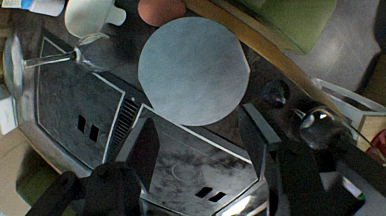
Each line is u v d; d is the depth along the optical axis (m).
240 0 0.495
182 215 0.435
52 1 0.184
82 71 0.281
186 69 0.192
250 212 0.418
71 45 0.258
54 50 0.264
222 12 0.232
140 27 0.246
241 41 0.249
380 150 0.245
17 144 0.492
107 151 0.354
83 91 0.297
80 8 0.209
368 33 0.769
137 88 0.287
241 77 0.192
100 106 0.308
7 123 0.302
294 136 0.265
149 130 0.077
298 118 0.252
